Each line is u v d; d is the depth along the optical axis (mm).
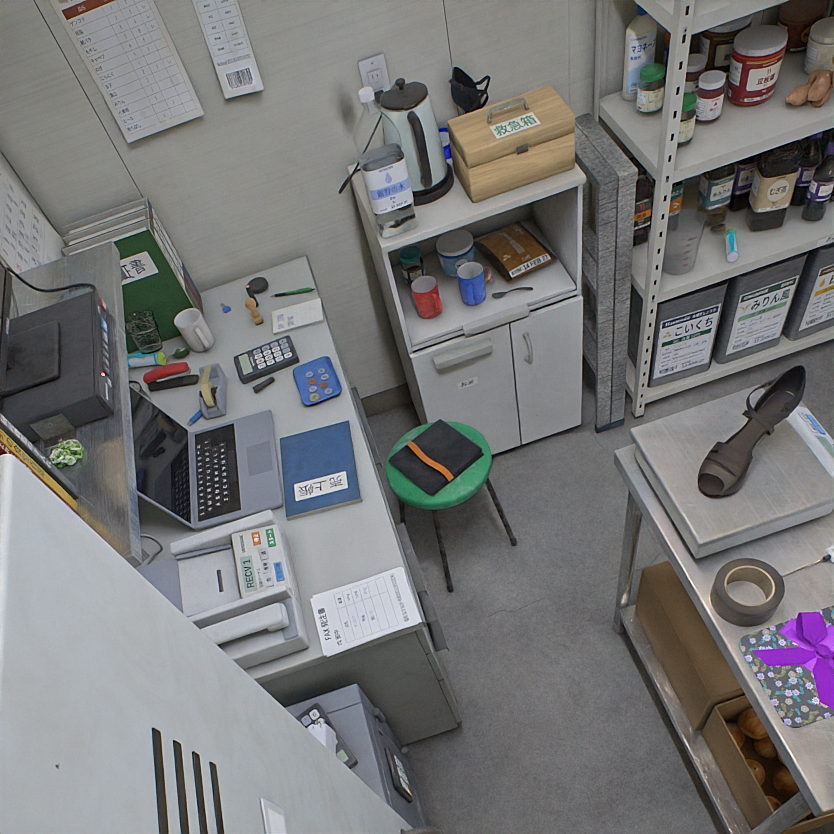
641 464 1375
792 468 1236
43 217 1814
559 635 2134
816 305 2307
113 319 1336
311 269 2059
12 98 1610
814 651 1155
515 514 2382
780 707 1122
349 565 1512
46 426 1174
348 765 1397
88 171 1774
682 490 1255
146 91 1662
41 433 1183
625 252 1935
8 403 1185
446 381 2135
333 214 2038
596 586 2193
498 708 2054
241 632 1354
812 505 1197
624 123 1874
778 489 1221
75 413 1172
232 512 1625
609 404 2390
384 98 1622
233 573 1483
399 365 2564
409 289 2121
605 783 1896
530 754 1971
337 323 2344
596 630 2120
